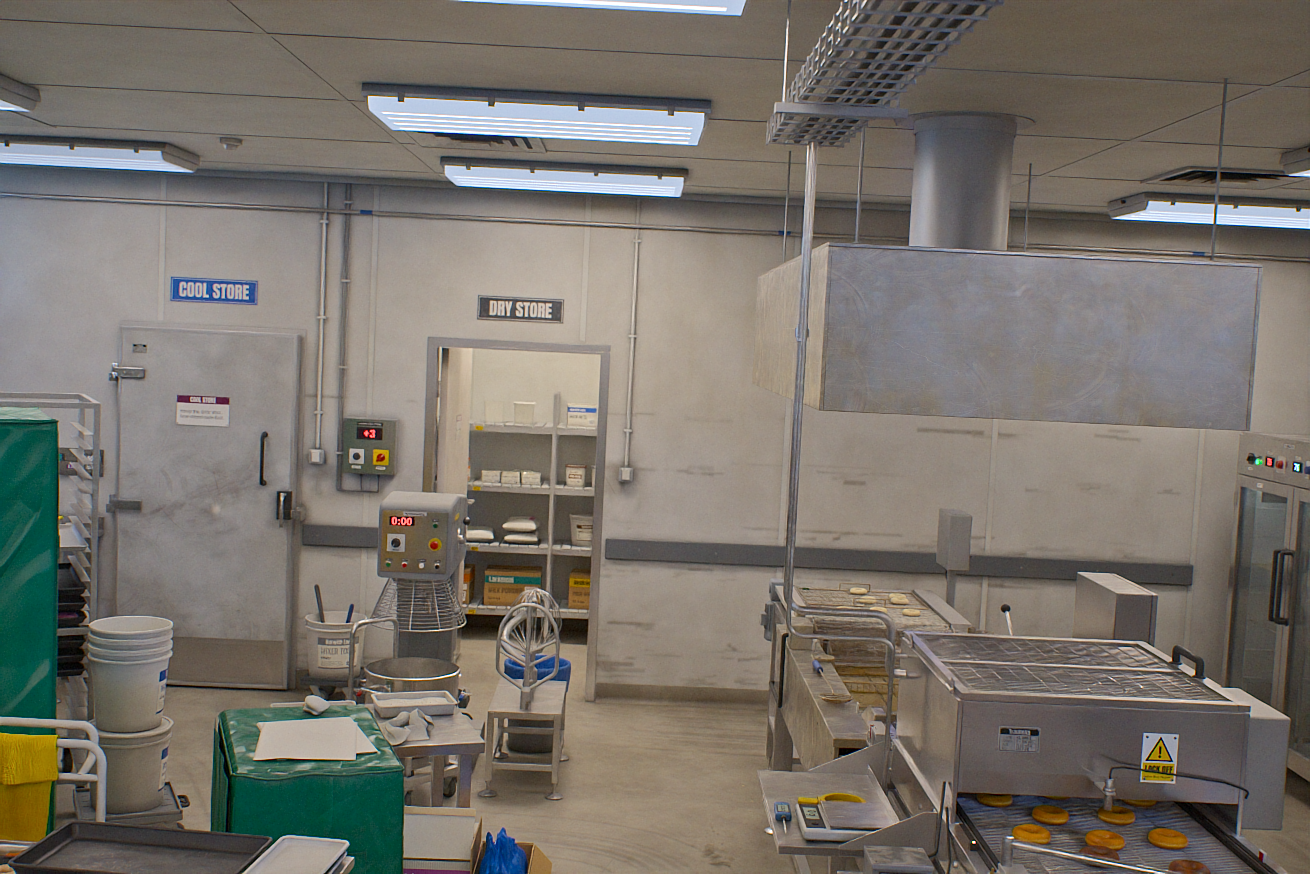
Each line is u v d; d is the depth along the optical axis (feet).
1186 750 11.281
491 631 33.839
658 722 26.559
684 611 27.743
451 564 22.552
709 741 25.467
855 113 10.660
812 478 27.591
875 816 12.001
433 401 27.370
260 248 27.128
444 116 16.720
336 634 26.296
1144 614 14.533
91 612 19.872
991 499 27.662
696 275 27.279
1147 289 13.475
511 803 21.614
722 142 19.857
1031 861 10.689
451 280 27.222
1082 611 15.557
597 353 27.347
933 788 11.943
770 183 24.680
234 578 27.265
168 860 10.210
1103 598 14.901
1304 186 21.568
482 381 33.917
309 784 12.929
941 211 16.674
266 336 26.941
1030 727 11.247
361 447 27.097
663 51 13.738
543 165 23.094
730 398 27.457
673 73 14.855
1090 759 11.275
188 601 27.286
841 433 27.536
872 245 13.410
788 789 13.101
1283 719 11.359
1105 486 27.681
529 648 22.001
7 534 15.966
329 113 18.912
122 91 17.885
